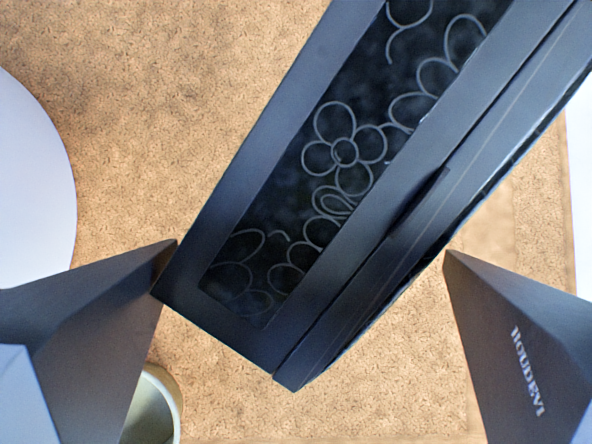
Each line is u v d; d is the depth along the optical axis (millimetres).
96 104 302
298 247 87
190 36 309
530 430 66
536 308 71
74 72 304
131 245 294
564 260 302
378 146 79
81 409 67
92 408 71
